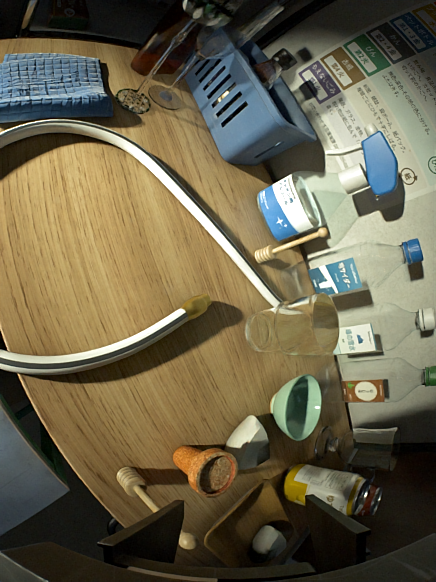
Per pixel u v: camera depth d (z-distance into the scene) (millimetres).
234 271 314
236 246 327
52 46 174
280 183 342
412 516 233
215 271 293
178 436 215
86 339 183
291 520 288
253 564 209
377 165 247
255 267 343
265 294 329
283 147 343
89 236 201
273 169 432
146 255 238
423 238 293
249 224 355
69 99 176
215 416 249
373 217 340
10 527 116
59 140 187
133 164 245
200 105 335
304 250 469
